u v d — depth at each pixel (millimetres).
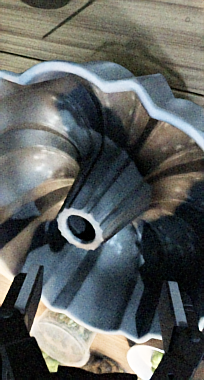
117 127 328
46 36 322
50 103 345
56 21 310
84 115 338
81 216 307
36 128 368
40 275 191
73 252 411
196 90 290
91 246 296
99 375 137
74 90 325
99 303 379
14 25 330
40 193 409
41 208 408
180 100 255
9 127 335
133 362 519
